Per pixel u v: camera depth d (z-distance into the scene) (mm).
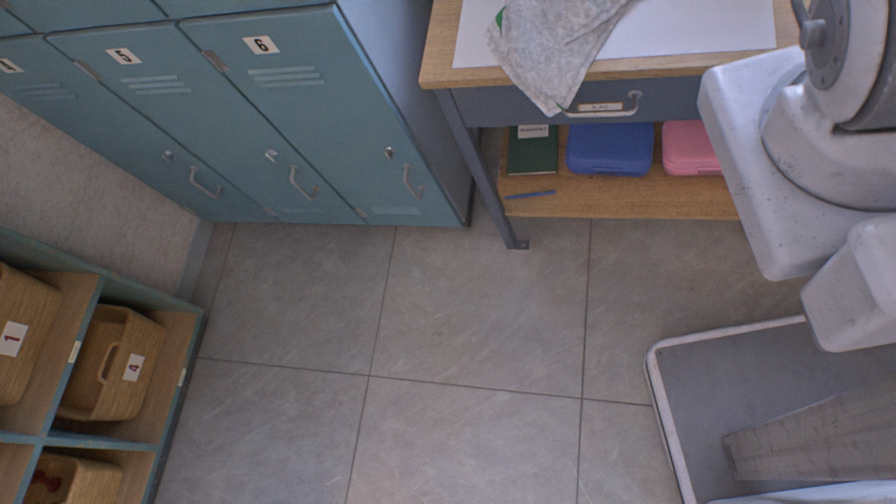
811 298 366
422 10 1236
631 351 1457
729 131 415
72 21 977
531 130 1515
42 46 1058
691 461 1134
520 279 1609
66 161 1453
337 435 1570
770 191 387
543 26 905
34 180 1375
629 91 907
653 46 849
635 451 1366
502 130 1818
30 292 1307
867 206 359
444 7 991
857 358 1129
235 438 1644
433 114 1328
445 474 1457
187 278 1857
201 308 1735
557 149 1486
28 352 1313
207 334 1805
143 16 939
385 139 1209
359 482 1505
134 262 1665
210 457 1641
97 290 1387
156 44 1006
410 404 1551
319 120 1173
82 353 1770
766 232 383
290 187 1513
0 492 1227
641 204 1371
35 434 1262
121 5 921
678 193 1358
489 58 920
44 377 1316
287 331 1736
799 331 1174
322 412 1606
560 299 1557
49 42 1051
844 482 1057
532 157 1482
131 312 1590
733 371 1177
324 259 1802
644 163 1336
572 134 1409
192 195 1662
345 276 1758
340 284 1752
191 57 1028
